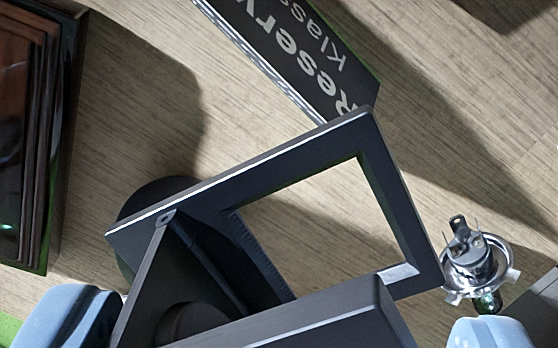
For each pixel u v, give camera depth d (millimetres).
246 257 113
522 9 256
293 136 296
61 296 89
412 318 374
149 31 264
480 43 266
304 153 96
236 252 112
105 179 312
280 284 119
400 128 292
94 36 266
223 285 114
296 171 98
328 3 256
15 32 237
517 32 262
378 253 342
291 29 236
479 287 309
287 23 236
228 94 282
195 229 109
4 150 268
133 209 273
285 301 122
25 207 291
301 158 96
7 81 247
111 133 296
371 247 339
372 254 342
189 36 265
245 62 272
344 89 250
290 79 224
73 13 243
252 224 330
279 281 119
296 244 338
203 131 294
